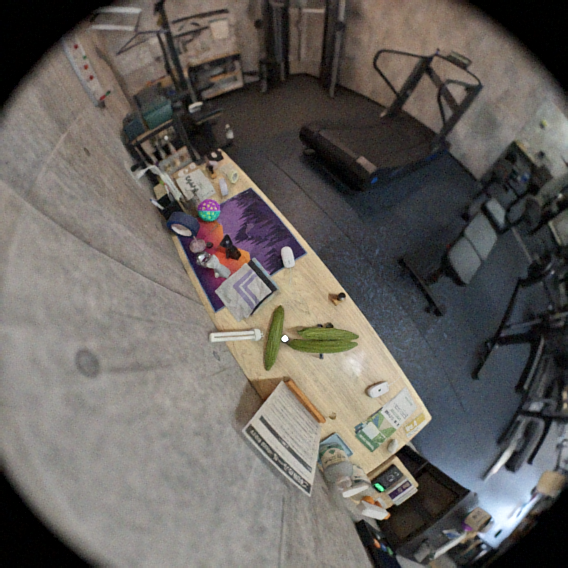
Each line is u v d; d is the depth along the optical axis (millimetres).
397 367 532
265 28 1355
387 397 507
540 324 1011
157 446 121
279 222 667
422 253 1407
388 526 288
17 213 52
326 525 194
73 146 155
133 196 436
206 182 674
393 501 363
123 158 453
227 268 612
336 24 885
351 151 1253
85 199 189
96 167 245
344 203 1531
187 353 313
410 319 1262
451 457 908
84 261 158
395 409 491
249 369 538
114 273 219
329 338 522
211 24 944
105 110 346
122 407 117
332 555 111
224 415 281
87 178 203
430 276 1232
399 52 711
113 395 116
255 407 430
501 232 1403
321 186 1584
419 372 1154
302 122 1924
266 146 1765
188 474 123
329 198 1545
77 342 106
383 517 215
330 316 580
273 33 1324
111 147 359
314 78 2592
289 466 256
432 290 1248
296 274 616
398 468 415
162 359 231
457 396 1078
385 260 1387
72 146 152
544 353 989
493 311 1254
